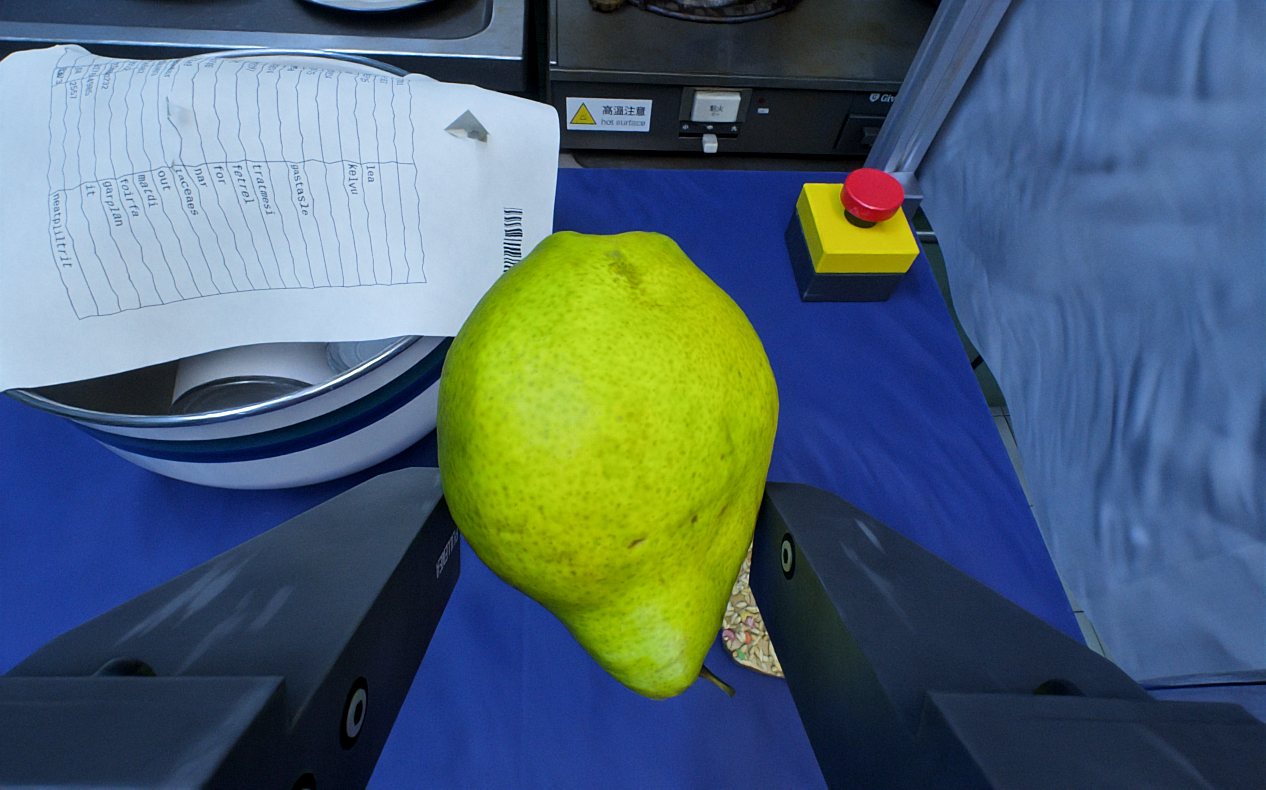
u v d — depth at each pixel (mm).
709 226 493
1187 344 296
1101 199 339
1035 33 392
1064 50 372
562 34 605
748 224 498
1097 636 1121
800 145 681
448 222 267
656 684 117
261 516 347
